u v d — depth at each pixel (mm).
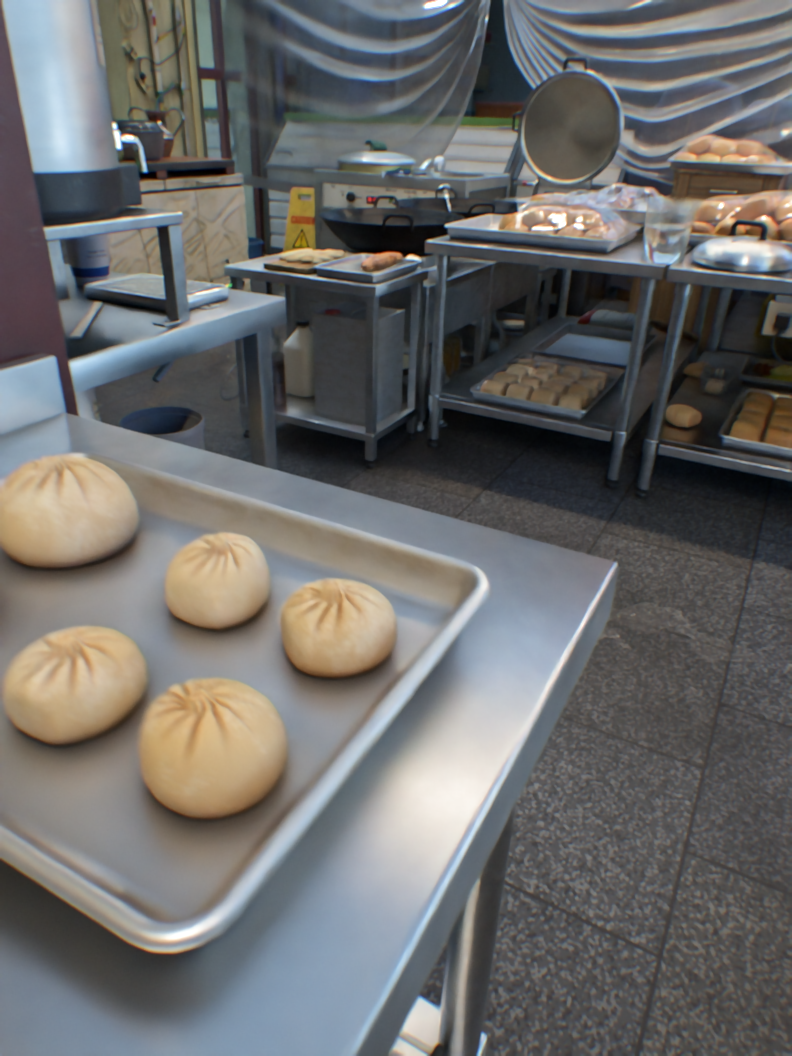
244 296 1265
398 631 376
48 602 390
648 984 1016
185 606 368
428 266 2785
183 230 3652
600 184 4719
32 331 625
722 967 1039
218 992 222
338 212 2937
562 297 3665
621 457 2355
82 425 619
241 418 2674
